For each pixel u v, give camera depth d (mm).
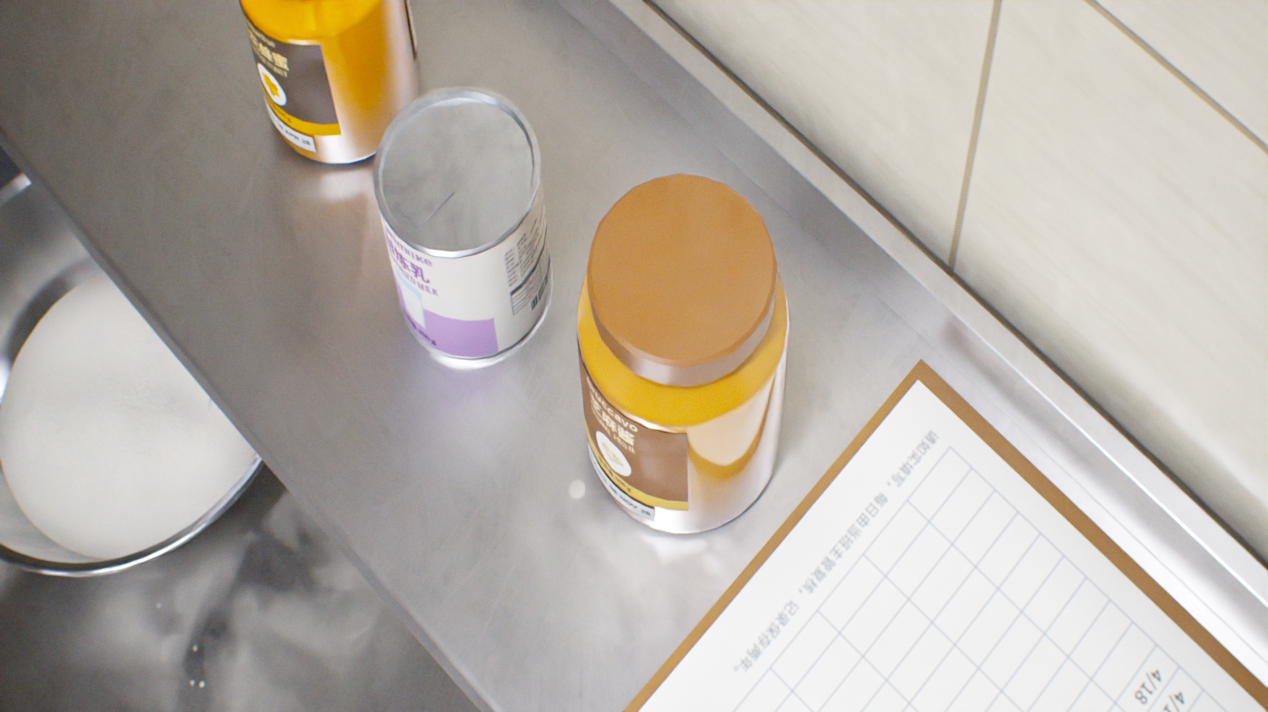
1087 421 801
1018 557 808
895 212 860
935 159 808
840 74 828
